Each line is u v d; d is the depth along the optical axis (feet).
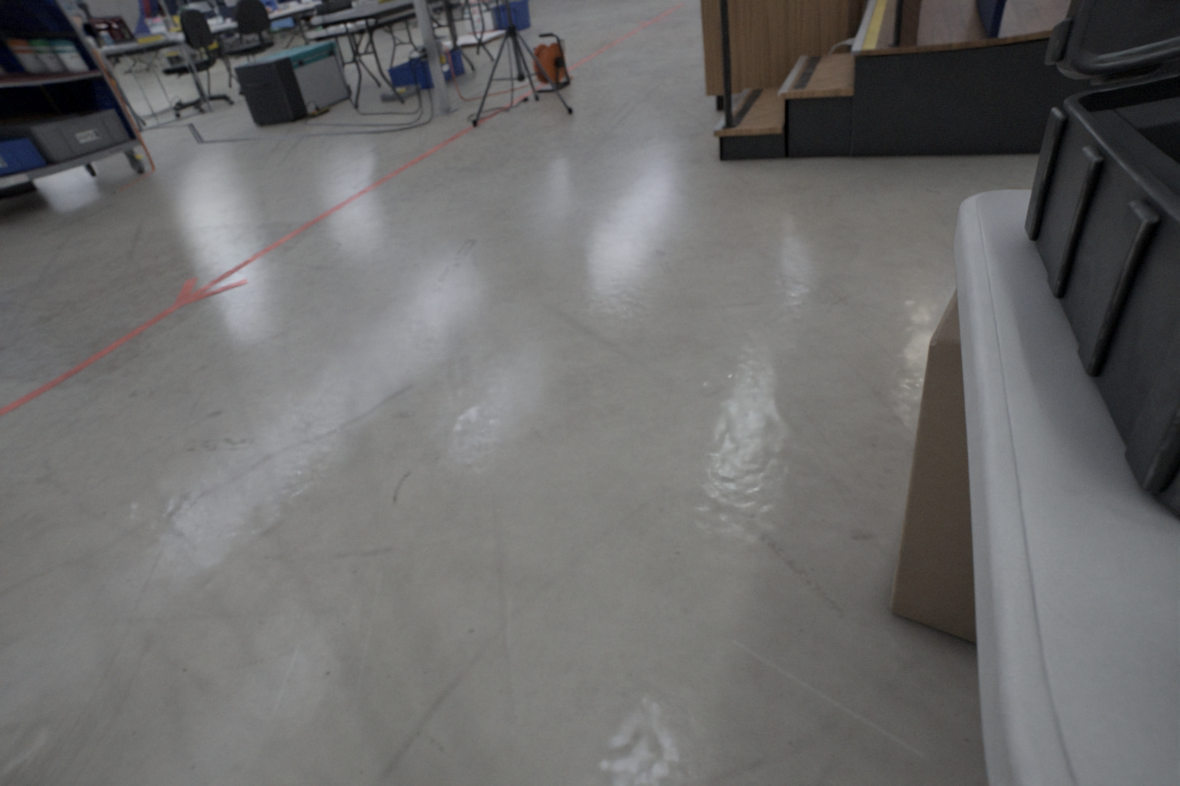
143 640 4.198
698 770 3.059
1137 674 0.751
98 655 4.158
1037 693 0.748
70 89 16.353
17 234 13.391
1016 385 1.172
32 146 14.553
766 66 11.590
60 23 15.234
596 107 14.208
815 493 4.338
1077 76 1.484
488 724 3.406
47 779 3.577
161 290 9.394
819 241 7.318
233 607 4.318
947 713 3.075
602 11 29.243
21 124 15.507
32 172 14.482
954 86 8.356
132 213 13.419
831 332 5.830
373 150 14.248
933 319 5.746
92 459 6.049
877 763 2.951
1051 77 7.960
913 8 8.062
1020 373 1.197
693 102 13.243
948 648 3.334
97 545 5.037
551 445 5.163
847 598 3.672
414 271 8.449
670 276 7.208
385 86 21.382
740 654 3.504
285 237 10.373
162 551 4.868
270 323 7.846
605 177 10.301
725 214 8.355
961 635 3.334
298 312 7.975
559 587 4.043
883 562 3.824
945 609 3.305
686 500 4.463
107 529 5.178
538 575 4.143
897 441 4.607
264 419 6.136
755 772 3.010
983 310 1.389
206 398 6.631
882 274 6.514
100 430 6.458
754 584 3.844
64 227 13.386
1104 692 0.738
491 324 6.961
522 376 6.042
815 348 5.671
